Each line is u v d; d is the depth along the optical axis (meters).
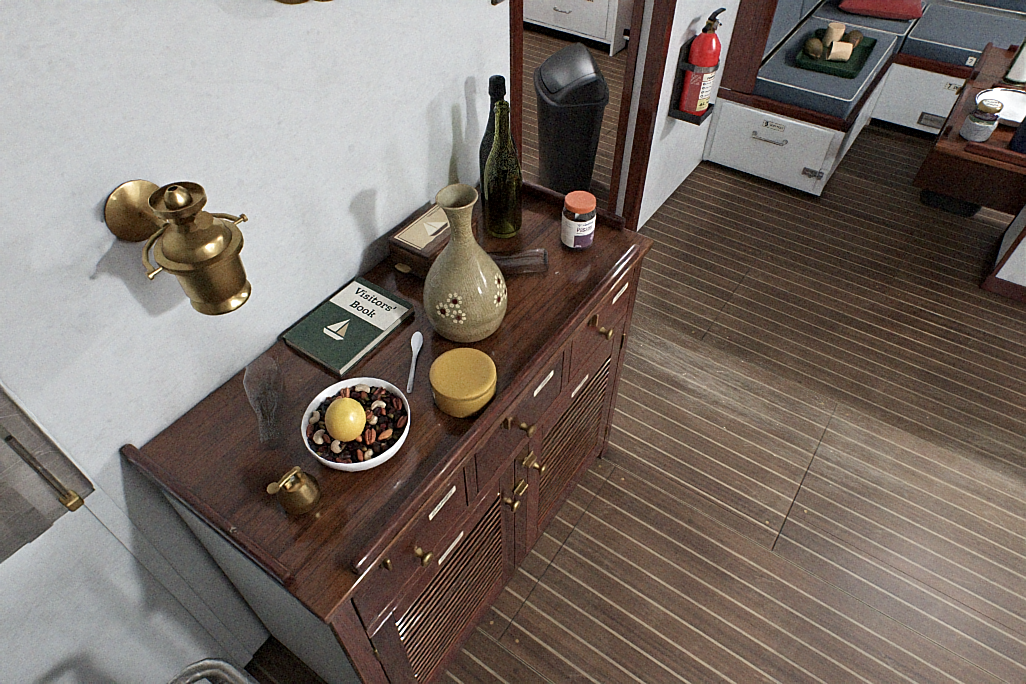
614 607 1.763
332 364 1.194
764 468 2.056
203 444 1.100
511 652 1.687
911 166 3.220
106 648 1.237
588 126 2.771
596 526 1.923
